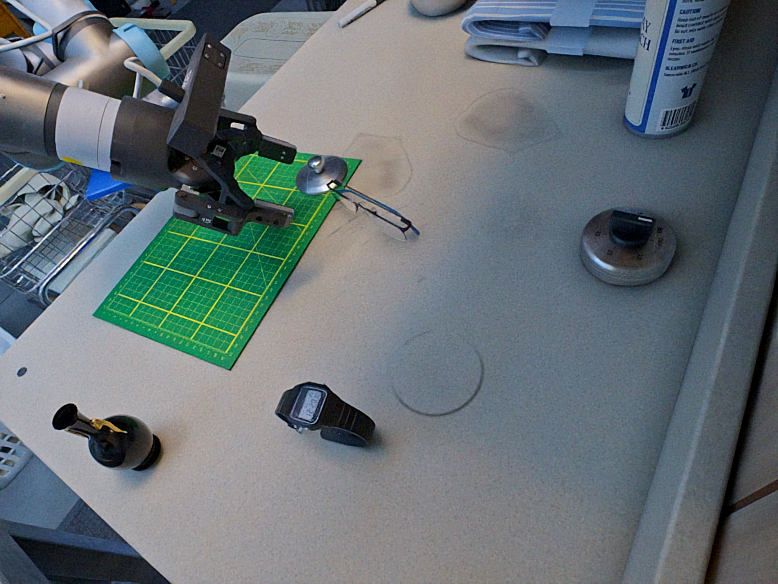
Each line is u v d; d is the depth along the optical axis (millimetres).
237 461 407
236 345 473
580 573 304
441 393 395
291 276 511
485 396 385
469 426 374
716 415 245
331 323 463
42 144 383
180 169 415
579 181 485
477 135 562
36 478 1509
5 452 1593
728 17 569
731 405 246
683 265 405
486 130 563
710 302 355
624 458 334
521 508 333
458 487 351
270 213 437
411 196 533
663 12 400
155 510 400
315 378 433
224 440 421
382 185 555
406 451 376
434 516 344
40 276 1657
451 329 427
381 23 774
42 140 380
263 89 750
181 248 577
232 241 561
